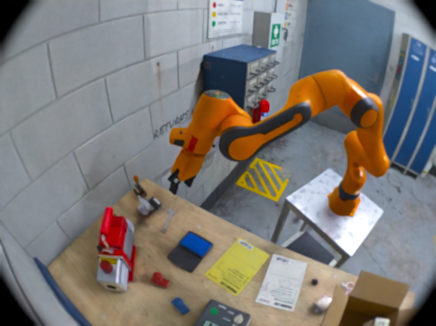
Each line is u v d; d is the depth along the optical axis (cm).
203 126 62.1
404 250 158.2
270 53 128.9
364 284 53.0
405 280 131.3
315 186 115.6
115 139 86.6
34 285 36.9
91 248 75.7
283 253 80.2
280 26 160.8
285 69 263.4
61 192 68.7
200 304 63.8
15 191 49.1
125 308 59.0
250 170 250.6
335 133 323.1
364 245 171.3
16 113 43.6
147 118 99.2
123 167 96.8
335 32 247.4
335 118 318.9
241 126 56.7
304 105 54.4
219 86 122.1
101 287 63.5
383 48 217.6
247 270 74.5
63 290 57.9
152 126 104.3
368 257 160.5
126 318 56.0
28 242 56.1
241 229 89.0
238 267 75.5
